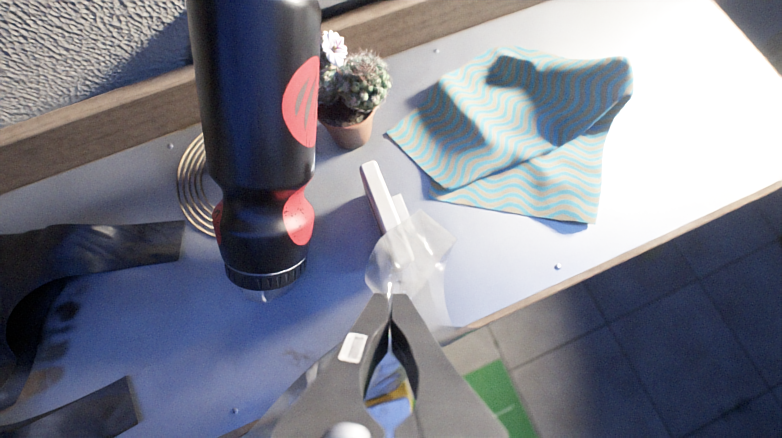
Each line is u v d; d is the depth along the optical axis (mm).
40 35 234
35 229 308
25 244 290
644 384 992
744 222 1134
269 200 202
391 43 344
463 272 292
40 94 274
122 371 272
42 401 265
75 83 278
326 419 109
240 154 177
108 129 299
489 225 304
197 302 287
